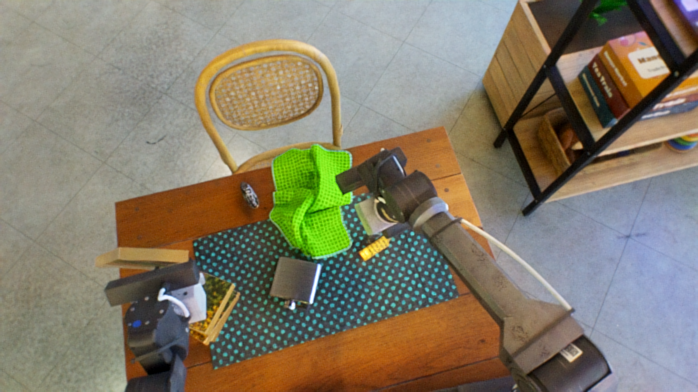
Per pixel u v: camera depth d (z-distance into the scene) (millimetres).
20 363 1623
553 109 1787
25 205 1843
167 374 584
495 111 1930
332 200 994
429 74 2046
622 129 1147
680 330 1629
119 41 2139
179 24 2172
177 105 2006
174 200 1034
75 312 1684
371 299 942
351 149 1075
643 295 1675
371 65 2069
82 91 2040
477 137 1925
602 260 1724
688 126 1308
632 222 1777
